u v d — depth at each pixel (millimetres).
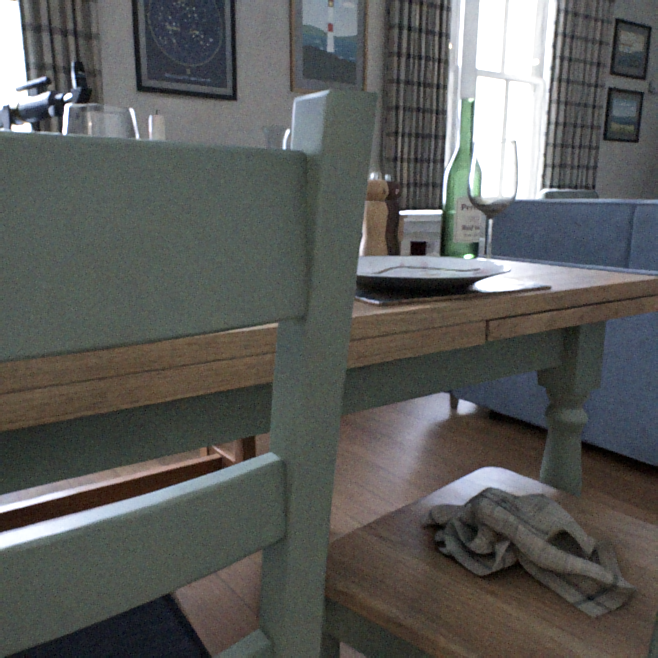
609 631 669
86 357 539
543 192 4455
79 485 2052
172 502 313
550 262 2284
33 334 240
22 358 240
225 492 333
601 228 2238
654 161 5580
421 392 887
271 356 643
